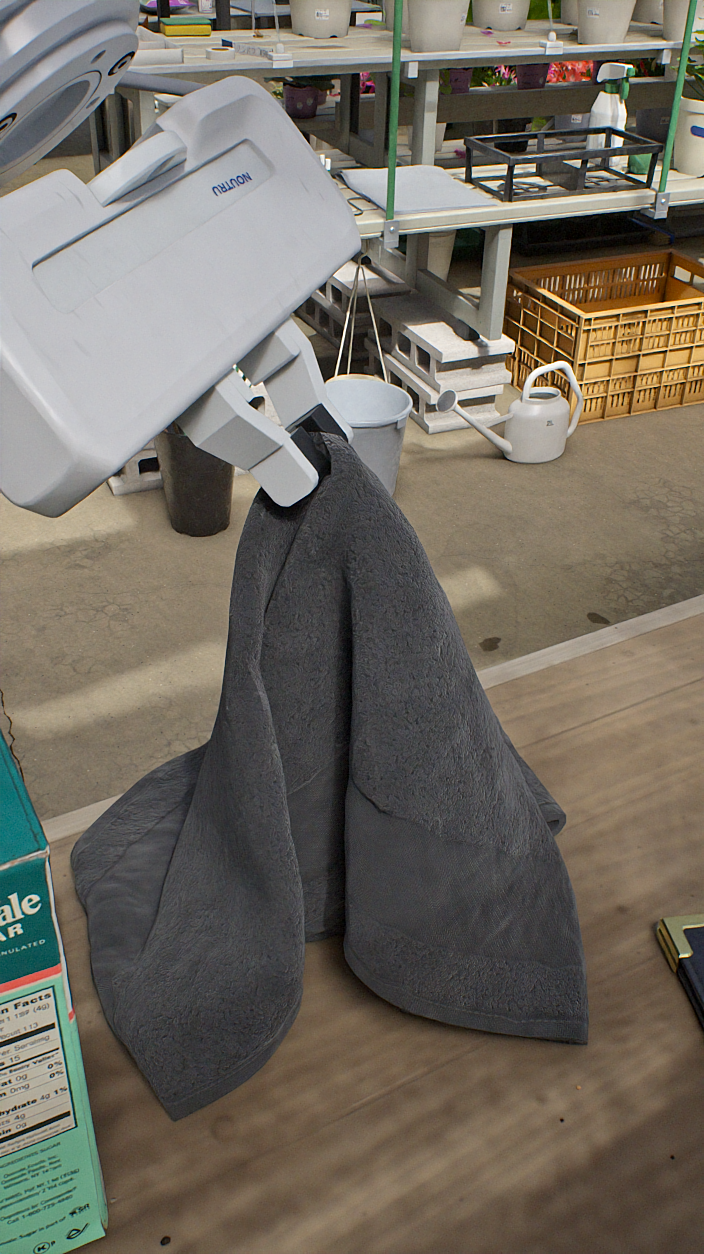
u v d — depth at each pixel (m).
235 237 0.384
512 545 2.360
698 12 2.839
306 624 0.415
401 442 2.451
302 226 0.416
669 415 2.903
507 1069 0.444
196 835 0.475
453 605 2.173
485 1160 0.413
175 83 0.455
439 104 3.184
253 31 2.875
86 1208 0.373
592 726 0.614
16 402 0.299
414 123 2.733
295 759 0.435
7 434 0.306
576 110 3.361
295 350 0.398
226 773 0.427
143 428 0.319
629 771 0.586
